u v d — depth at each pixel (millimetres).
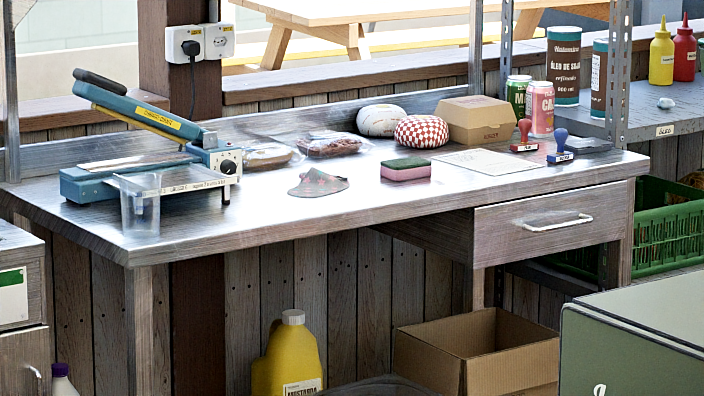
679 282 2784
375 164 3905
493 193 3744
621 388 2607
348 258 4391
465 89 4404
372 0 7092
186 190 3487
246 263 4219
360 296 4437
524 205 3804
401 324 4533
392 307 4505
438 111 4152
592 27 10919
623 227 3989
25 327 3488
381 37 8044
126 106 3565
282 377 4045
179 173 3604
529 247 3838
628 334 2579
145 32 4037
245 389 4294
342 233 4364
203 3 3991
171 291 4109
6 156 3717
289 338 4044
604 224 3953
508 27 4419
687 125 4294
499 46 4652
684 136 4978
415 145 4043
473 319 4362
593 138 4083
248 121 4058
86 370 4030
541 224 3844
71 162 3822
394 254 4472
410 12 6859
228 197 3576
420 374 4158
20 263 3370
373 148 4053
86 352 4021
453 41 8060
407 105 4311
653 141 4913
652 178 4691
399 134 4059
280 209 3539
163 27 3966
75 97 3988
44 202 3581
